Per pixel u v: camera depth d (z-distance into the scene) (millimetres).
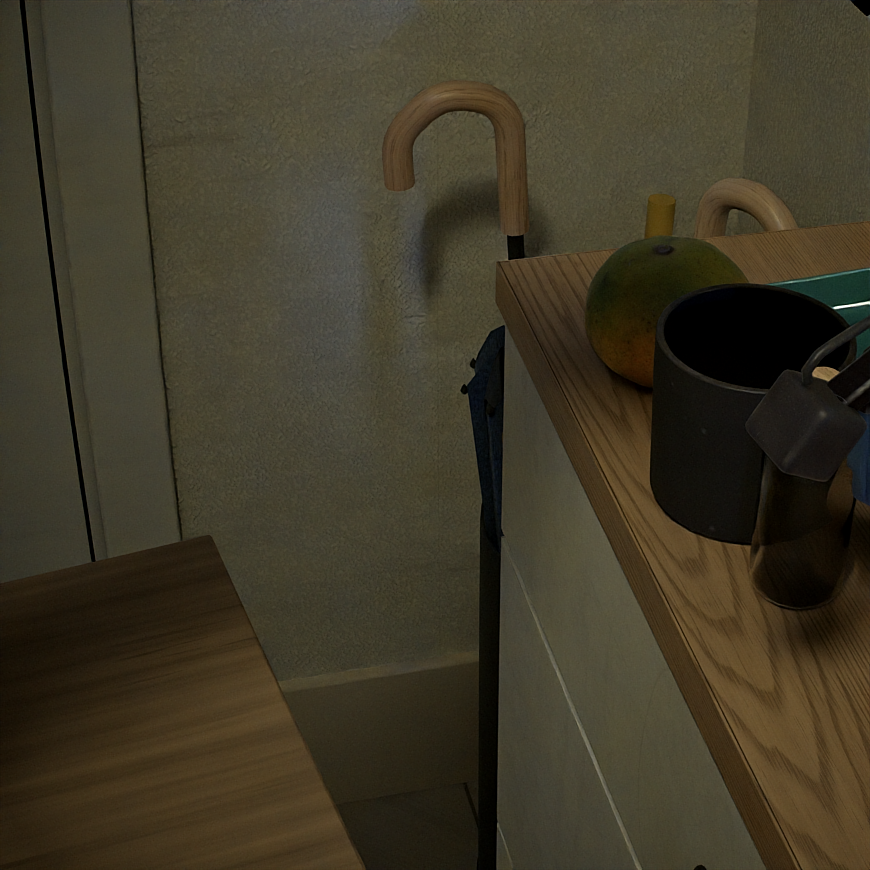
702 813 712
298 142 1464
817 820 625
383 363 1605
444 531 1729
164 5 1365
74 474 1570
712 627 710
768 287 775
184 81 1404
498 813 1146
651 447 769
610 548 799
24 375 1501
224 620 810
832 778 643
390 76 1456
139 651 789
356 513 1687
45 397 1519
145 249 1458
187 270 1496
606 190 1577
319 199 1498
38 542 1597
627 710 805
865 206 1363
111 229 1439
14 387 1505
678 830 749
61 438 1546
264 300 1534
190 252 1488
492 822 1676
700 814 715
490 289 1597
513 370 942
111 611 810
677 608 719
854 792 637
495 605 1526
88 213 1425
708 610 719
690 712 712
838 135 1395
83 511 1594
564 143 1539
